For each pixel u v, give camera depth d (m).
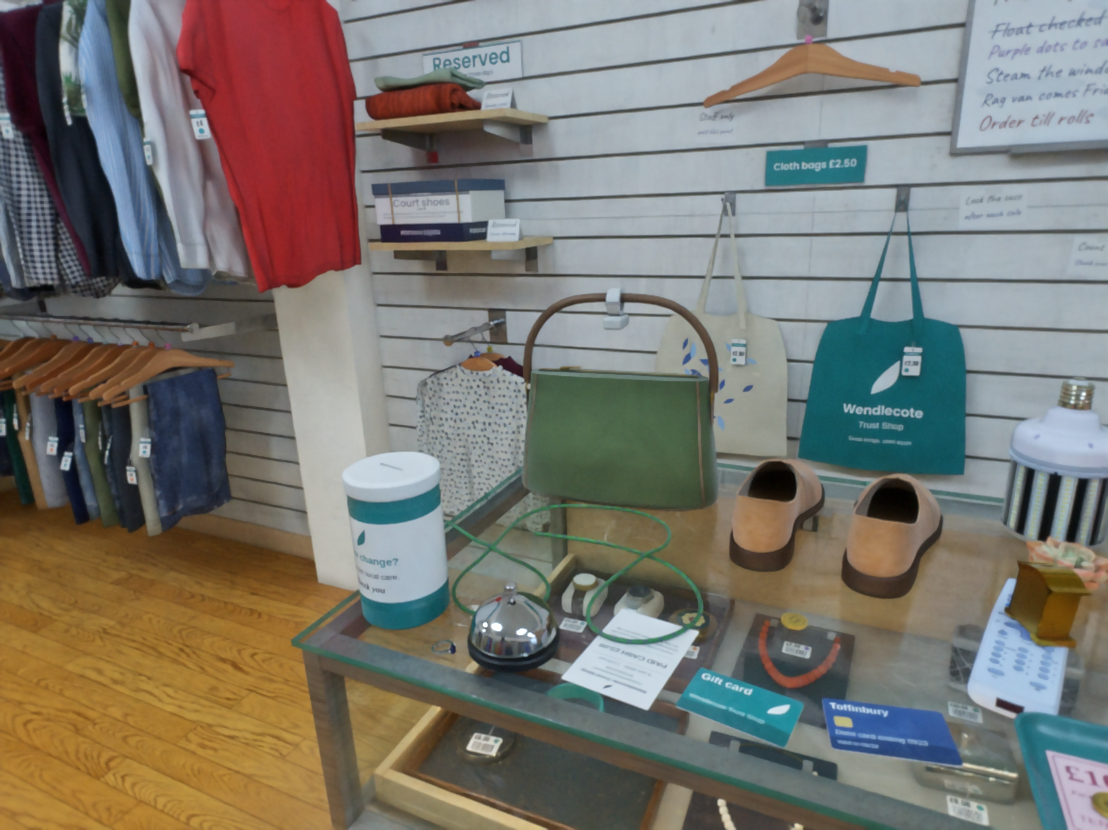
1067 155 1.357
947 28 1.390
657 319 1.812
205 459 2.236
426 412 2.069
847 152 1.511
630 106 1.686
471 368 1.948
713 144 1.630
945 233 1.492
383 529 0.618
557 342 1.957
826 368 1.626
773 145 1.587
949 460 1.569
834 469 1.727
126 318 2.751
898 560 0.656
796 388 1.710
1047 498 0.744
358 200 2.090
